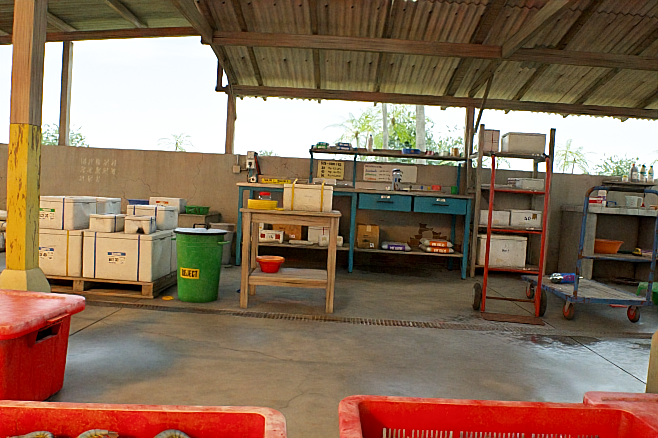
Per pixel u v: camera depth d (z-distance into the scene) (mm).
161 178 5397
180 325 2596
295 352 2268
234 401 1694
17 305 1560
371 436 1046
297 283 3073
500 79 5068
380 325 2840
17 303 1585
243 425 954
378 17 4158
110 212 3699
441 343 2539
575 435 1049
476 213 4871
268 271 3215
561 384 2015
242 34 4318
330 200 3159
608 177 5257
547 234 4862
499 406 1049
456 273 5101
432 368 2148
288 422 1561
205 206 5131
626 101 5321
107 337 2307
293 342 2420
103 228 3194
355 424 923
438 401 1053
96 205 3603
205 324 2647
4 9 4914
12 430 899
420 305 3443
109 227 3191
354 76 5195
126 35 5357
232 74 5176
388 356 2284
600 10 3830
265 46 4354
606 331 2946
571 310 3169
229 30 4489
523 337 2729
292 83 5468
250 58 4823
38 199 1923
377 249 4792
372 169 5317
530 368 2204
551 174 4829
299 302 3328
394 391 1866
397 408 1048
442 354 2354
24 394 1459
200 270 3113
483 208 5315
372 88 5444
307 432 1501
